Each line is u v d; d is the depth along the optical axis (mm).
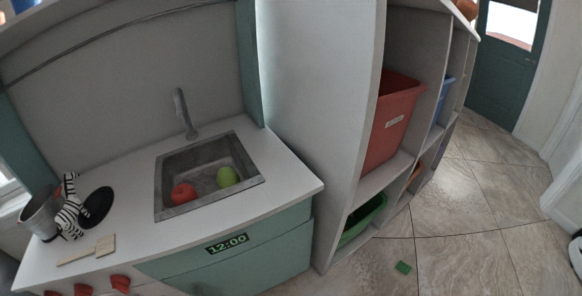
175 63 321
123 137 307
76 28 137
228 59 387
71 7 94
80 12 126
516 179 750
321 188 279
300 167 308
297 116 323
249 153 338
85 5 118
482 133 1300
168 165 328
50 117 154
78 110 205
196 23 303
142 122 327
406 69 370
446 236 592
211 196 249
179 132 397
